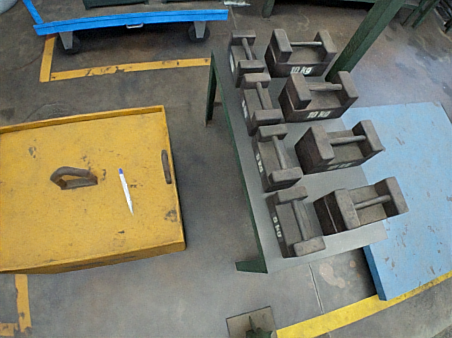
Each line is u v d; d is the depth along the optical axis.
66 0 1.084
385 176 1.167
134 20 1.112
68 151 0.703
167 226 0.673
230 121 0.720
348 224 0.538
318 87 0.682
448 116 1.412
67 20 1.013
